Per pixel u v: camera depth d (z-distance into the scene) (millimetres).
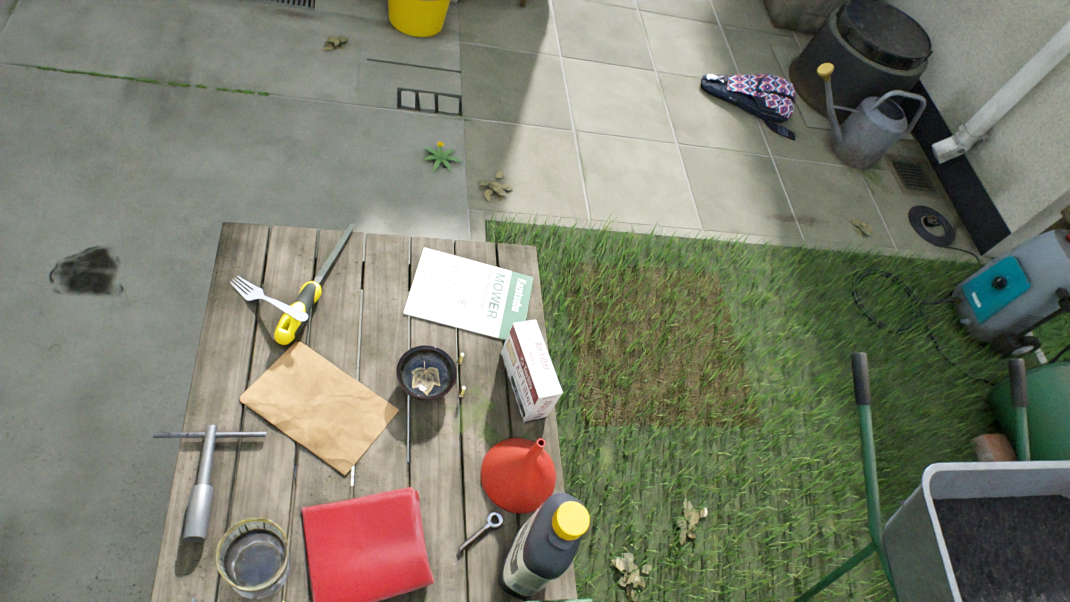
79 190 1977
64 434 1608
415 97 2588
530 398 1037
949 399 2362
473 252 1245
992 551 1458
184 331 1822
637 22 3187
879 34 2931
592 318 2164
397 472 991
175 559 860
